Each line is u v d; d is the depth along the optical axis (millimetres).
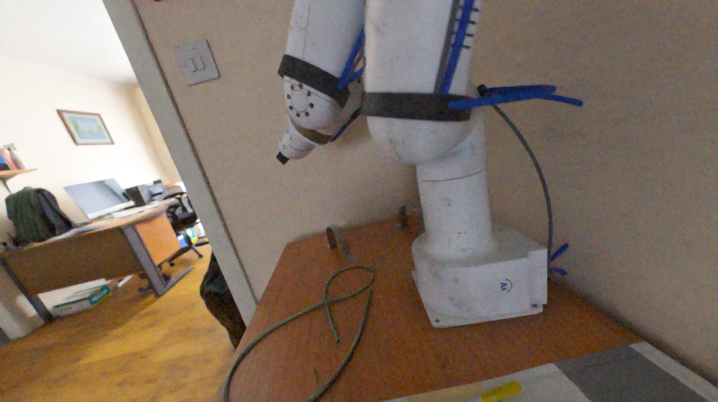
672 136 197
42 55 2685
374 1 166
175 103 644
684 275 210
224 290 1199
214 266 1275
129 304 2287
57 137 2846
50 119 2819
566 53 264
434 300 324
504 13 334
